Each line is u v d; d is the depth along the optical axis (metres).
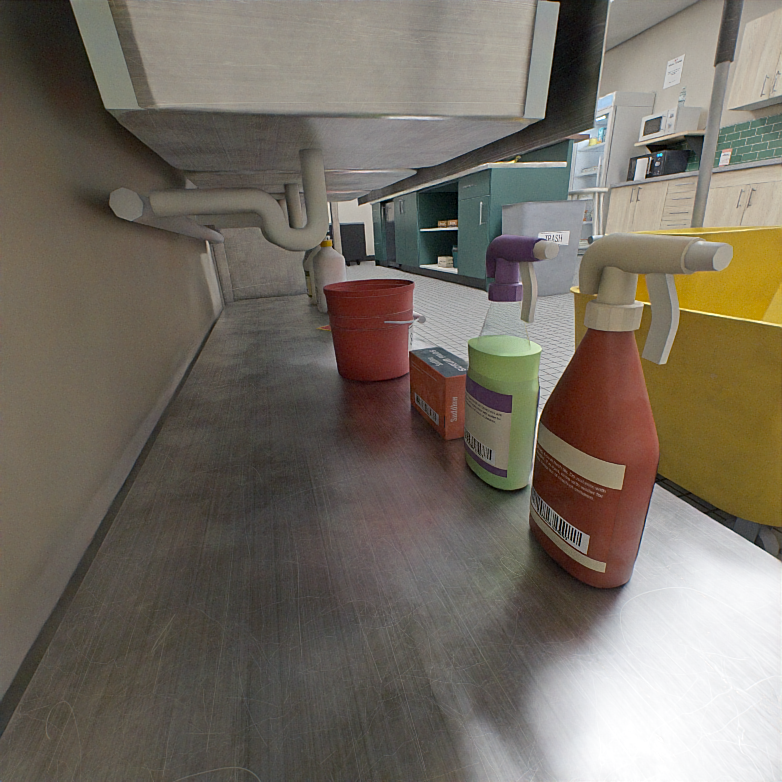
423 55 0.440
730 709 0.251
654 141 4.755
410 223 4.447
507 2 0.444
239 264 2.061
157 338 0.822
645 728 0.244
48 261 0.455
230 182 0.895
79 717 0.266
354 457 0.554
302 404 0.739
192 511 0.462
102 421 0.522
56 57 0.566
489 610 0.323
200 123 0.436
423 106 0.460
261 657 0.297
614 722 0.248
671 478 0.663
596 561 0.325
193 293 1.292
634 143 5.224
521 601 0.330
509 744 0.240
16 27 0.472
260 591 0.353
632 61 5.299
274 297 2.079
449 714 0.256
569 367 0.322
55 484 0.400
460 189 3.262
